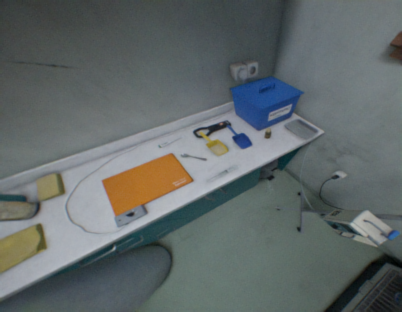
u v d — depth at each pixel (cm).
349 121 58.7
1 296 36.0
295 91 58.6
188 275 104.5
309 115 73.0
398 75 38.6
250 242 116.5
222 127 67.7
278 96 56.5
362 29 37.7
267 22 49.4
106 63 37.5
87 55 34.6
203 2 37.1
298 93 57.8
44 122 41.4
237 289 100.5
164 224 71.8
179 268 106.7
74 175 54.8
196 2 36.4
